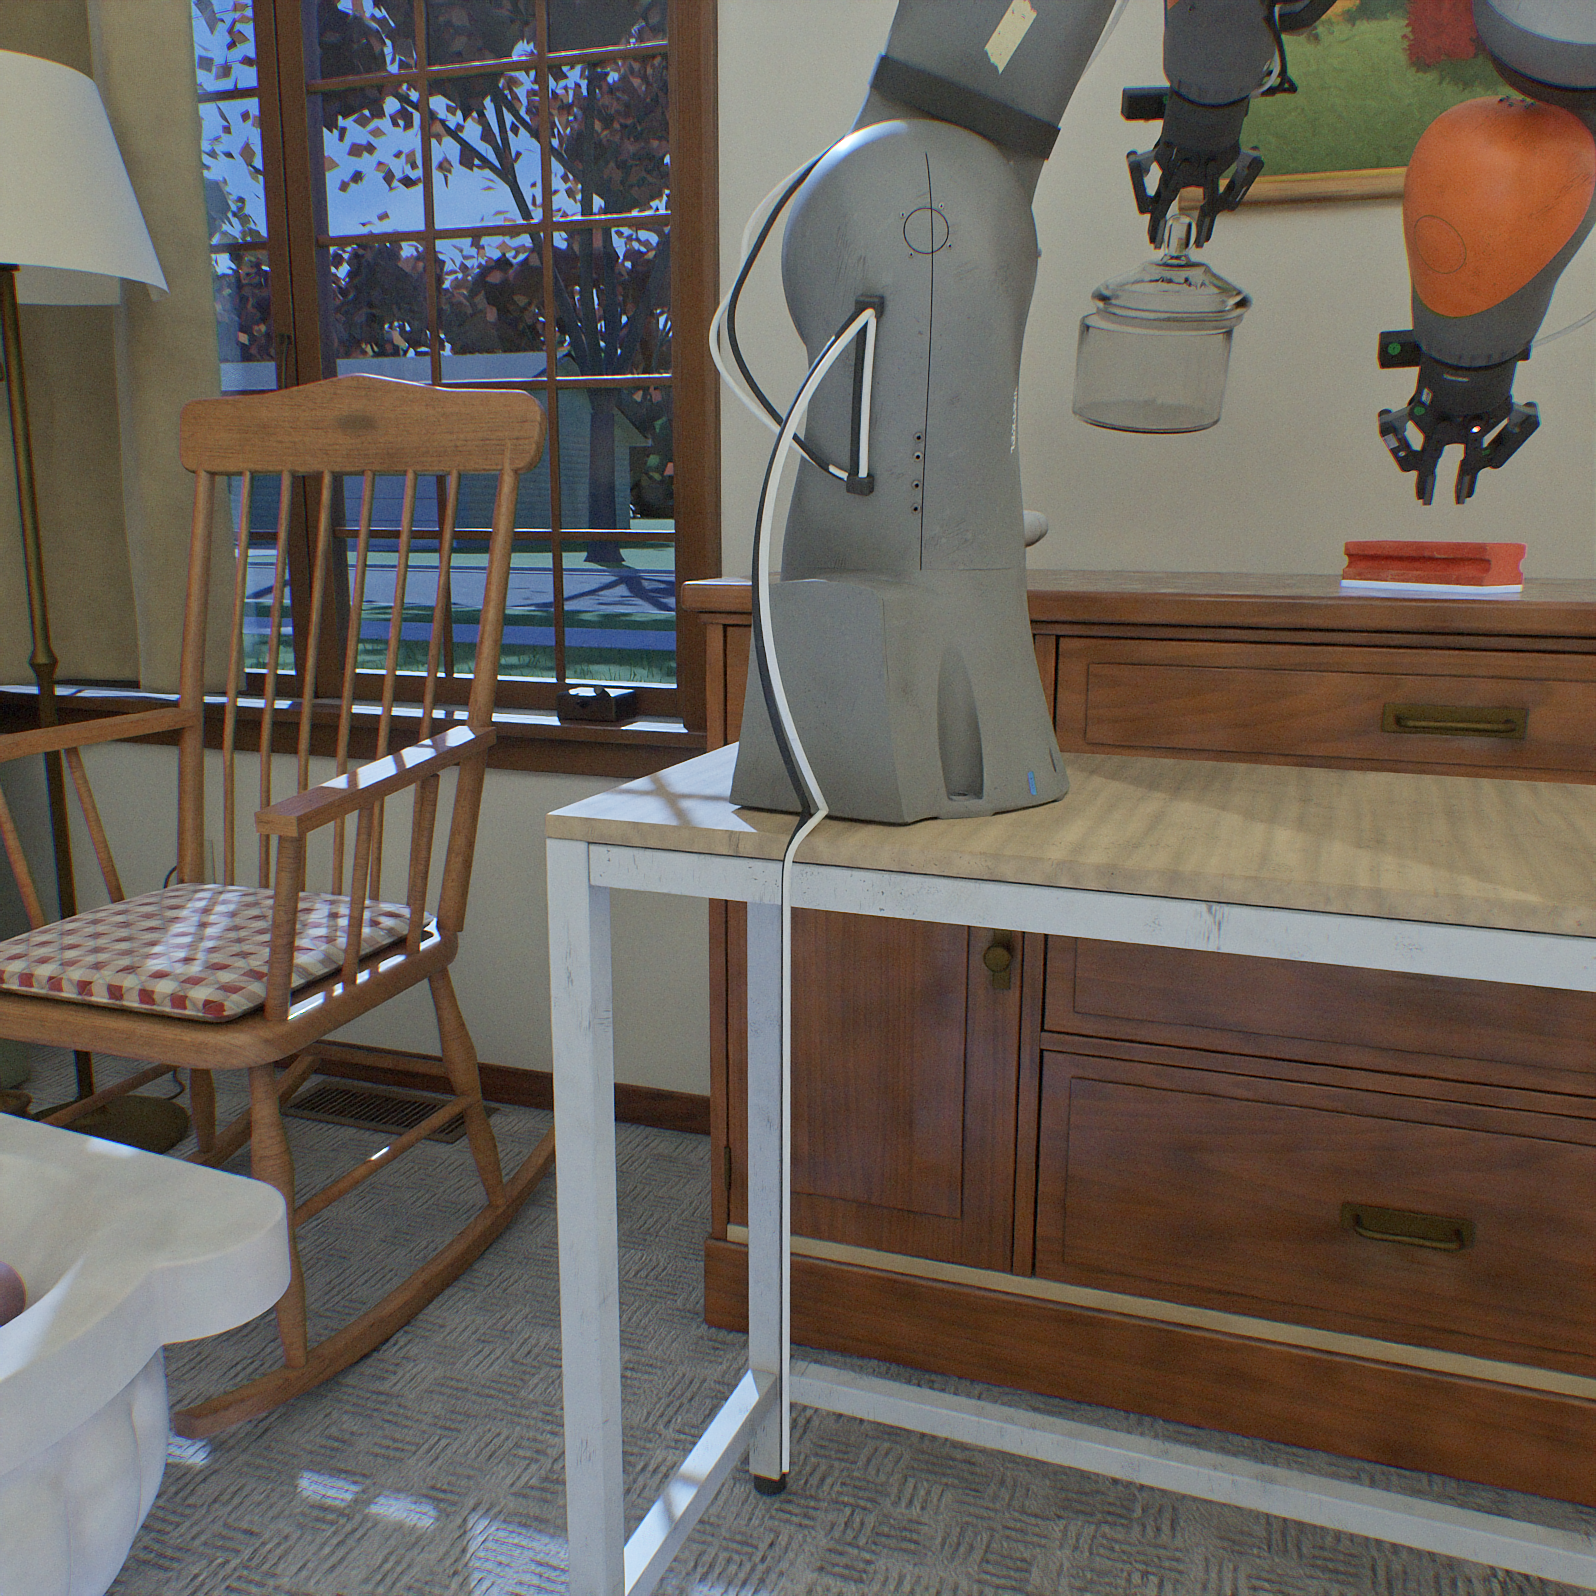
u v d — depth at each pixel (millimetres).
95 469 2303
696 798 993
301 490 2325
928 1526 1351
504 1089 2295
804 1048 1572
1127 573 1734
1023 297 909
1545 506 1669
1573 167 1036
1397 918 771
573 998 959
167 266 2078
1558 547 1672
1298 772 1099
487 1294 1746
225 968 1513
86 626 2353
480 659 1772
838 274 886
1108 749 1407
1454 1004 1340
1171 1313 1492
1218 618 1330
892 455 909
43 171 1789
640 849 923
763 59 1874
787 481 1967
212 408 1931
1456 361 1178
